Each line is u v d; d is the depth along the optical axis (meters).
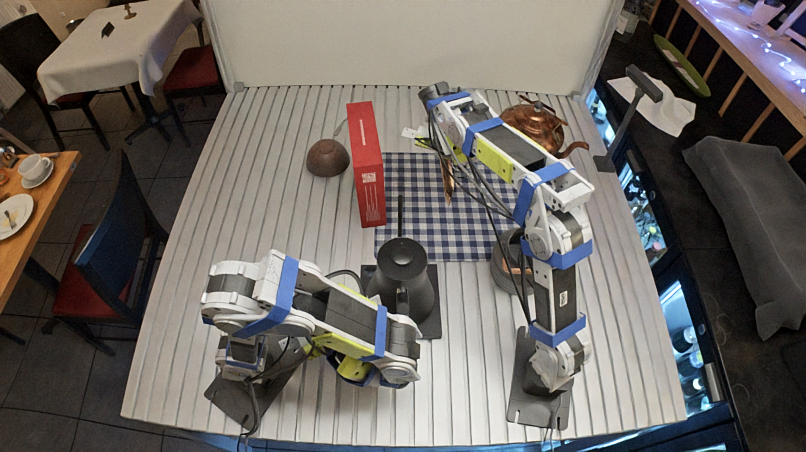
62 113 2.675
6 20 2.475
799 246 0.842
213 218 1.030
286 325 0.457
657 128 1.226
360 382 0.637
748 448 0.662
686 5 1.326
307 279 0.506
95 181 2.252
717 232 0.985
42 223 1.169
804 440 0.666
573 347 0.659
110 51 1.766
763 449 0.657
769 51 1.113
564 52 1.214
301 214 1.041
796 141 1.003
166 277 0.933
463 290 0.929
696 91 1.346
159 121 2.470
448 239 1.004
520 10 1.107
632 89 1.338
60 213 2.105
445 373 0.821
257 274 0.494
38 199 1.206
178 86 2.032
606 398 0.783
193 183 1.098
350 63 1.282
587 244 0.578
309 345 0.713
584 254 0.582
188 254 0.981
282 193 1.080
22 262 1.076
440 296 0.920
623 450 1.156
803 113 0.897
